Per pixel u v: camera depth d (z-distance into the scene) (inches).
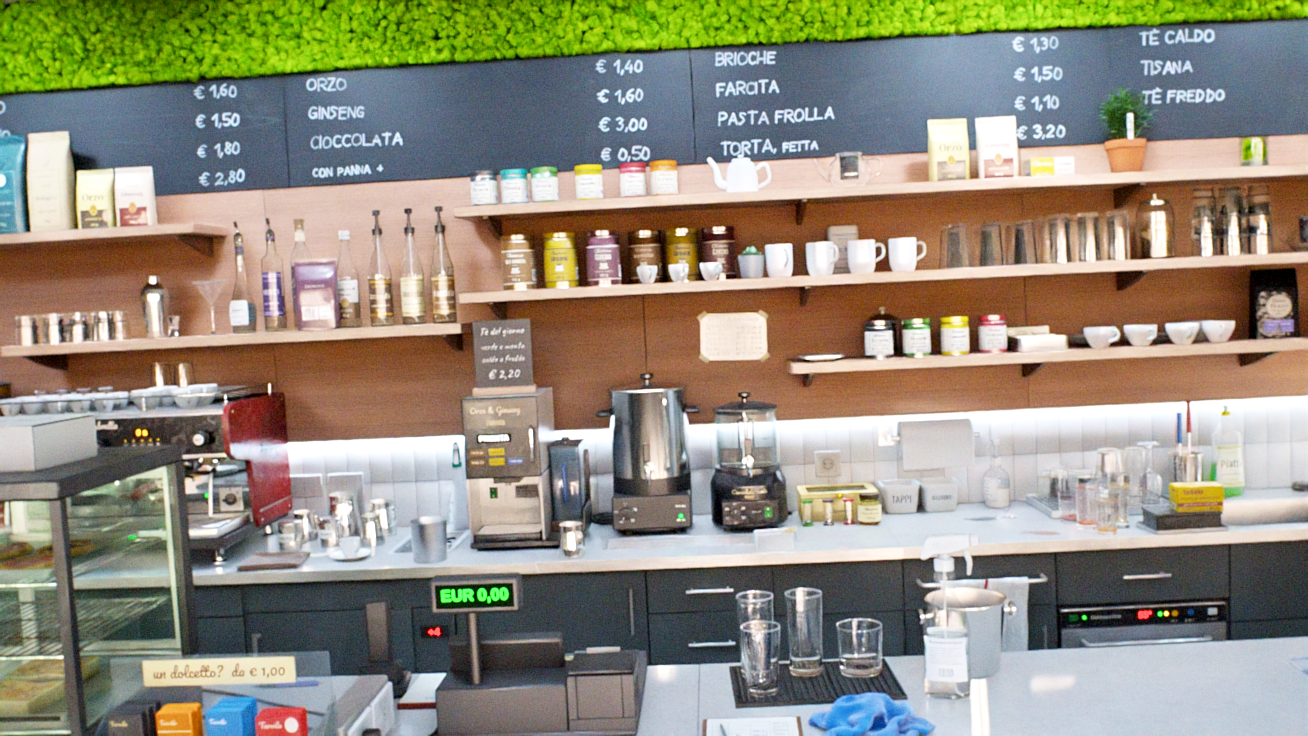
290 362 154.70
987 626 84.73
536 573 131.65
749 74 149.80
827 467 152.94
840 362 141.19
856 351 151.61
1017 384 151.03
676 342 152.48
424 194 152.62
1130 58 147.72
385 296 147.89
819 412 152.29
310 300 145.11
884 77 149.14
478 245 152.75
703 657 131.47
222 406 140.35
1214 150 148.19
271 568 133.07
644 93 150.49
